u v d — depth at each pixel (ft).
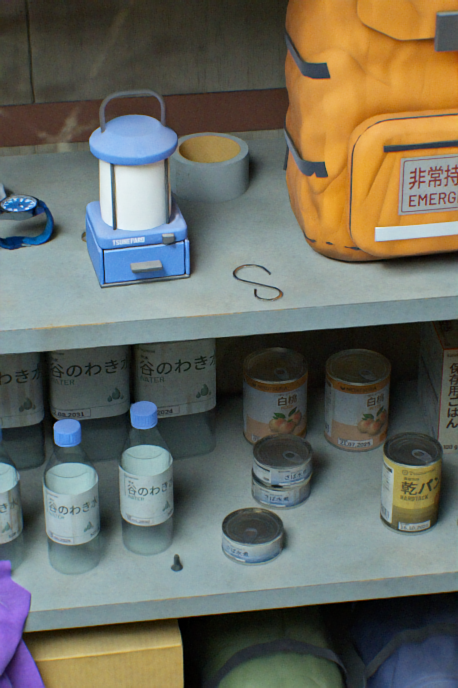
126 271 6.991
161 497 7.597
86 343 6.831
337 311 6.910
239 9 7.886
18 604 7.456
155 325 6.832
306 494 8.042
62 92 7.970
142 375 8.077
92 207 7.104
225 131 8.165
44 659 7.653
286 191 7.686
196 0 7.838
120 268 6.979
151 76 7.989
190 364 8.066
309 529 7.893
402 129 6.697
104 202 6.948
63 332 6.793
